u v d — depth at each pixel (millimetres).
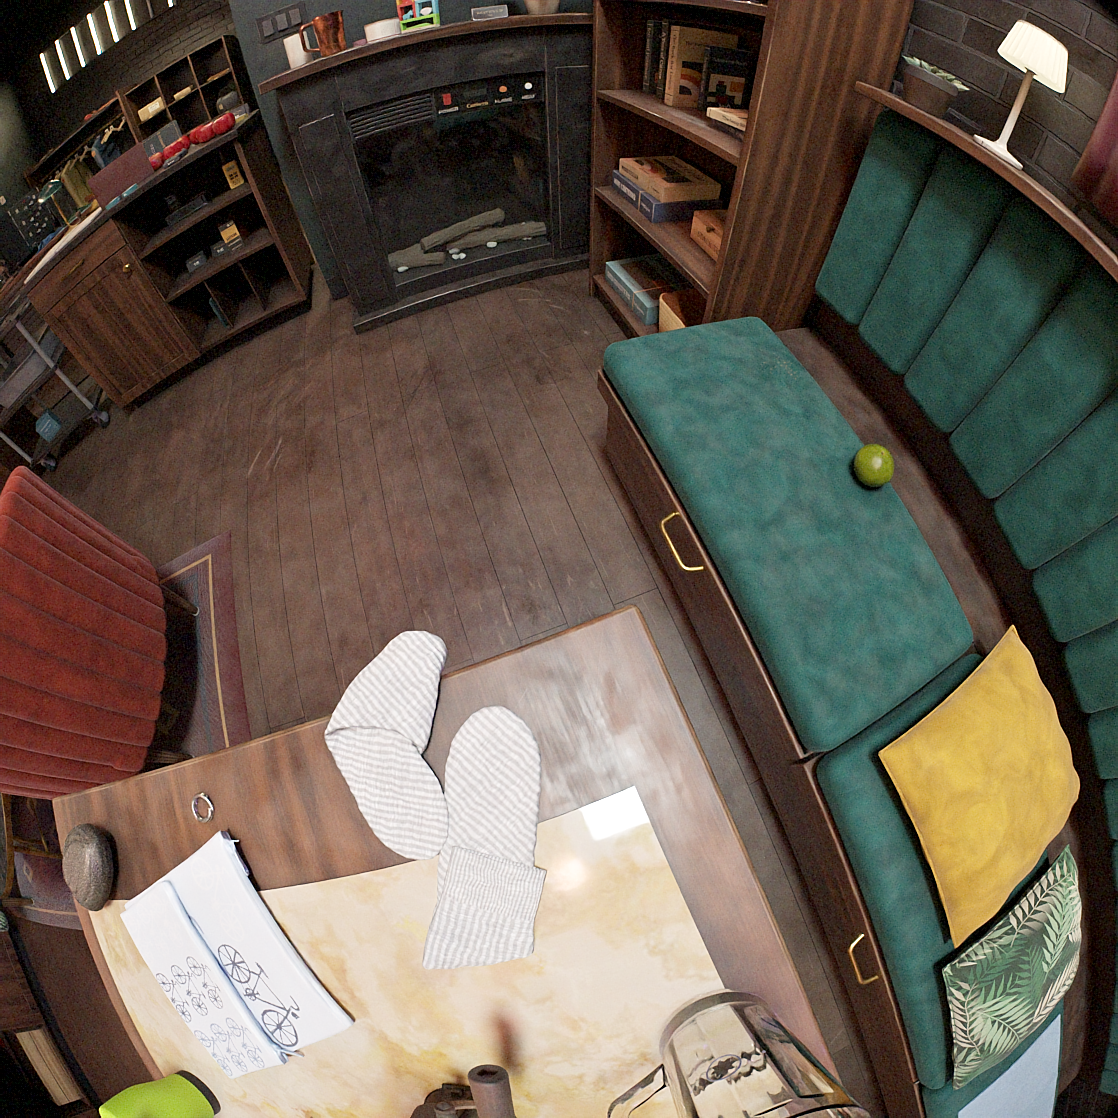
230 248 1186
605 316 1536
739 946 241
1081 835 503
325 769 287
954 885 414
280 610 1106
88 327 956
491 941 230
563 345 1471
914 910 452
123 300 993
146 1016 154
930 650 610
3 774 320
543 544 1185
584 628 331
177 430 1382
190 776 273
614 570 1159
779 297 954
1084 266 306
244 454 1315
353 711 284
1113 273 229
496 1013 218
